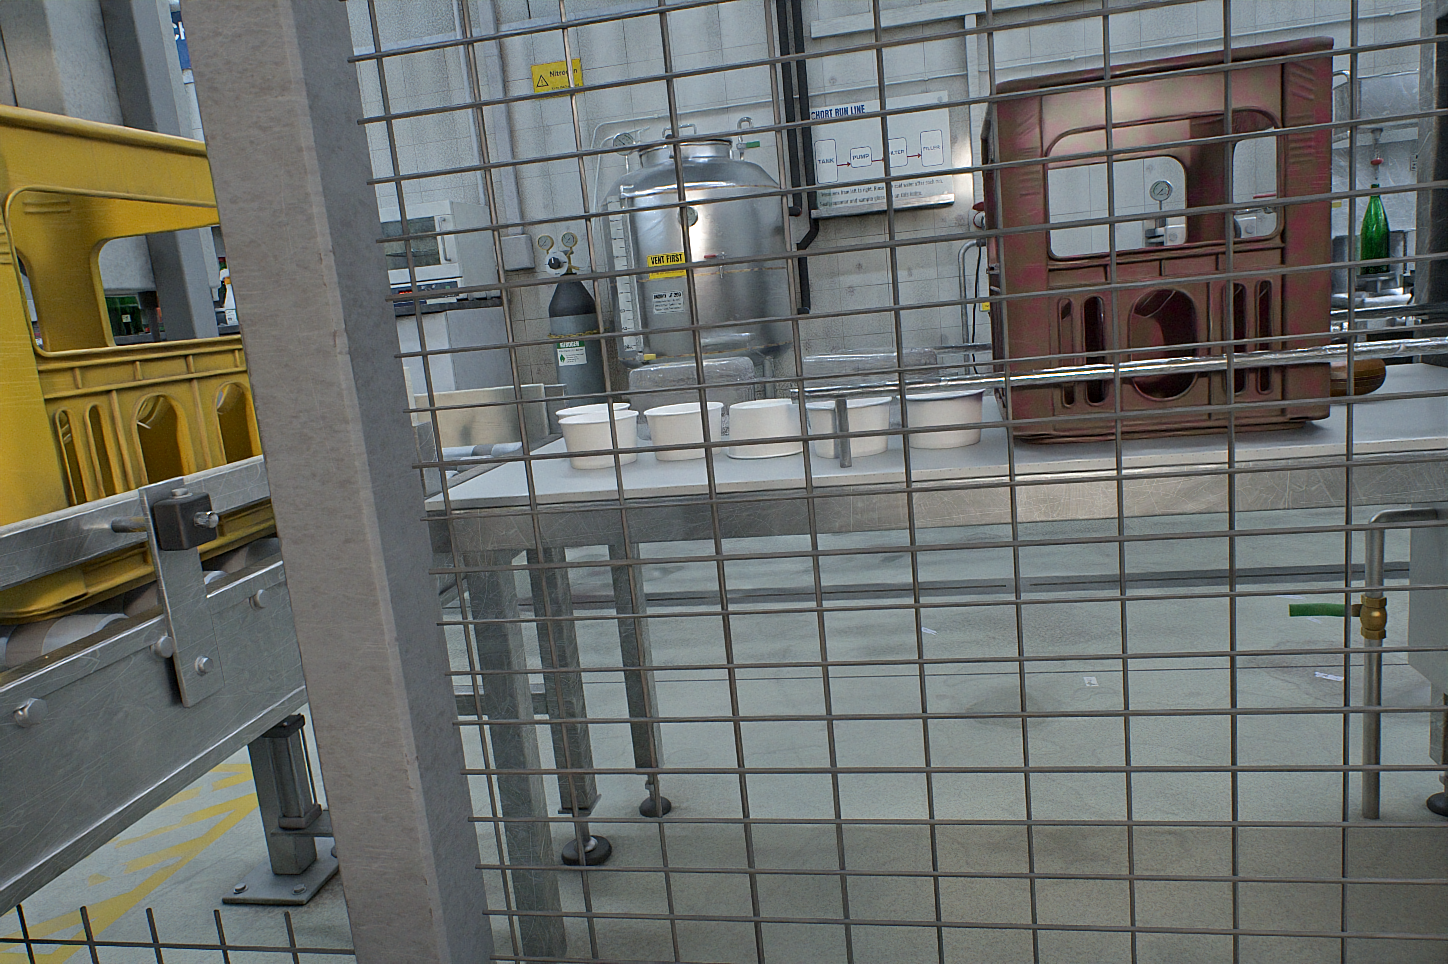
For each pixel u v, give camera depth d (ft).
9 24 4.185
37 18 4.157
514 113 14.184
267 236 1.667
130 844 5.724
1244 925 4.099
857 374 1.628
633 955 4.302
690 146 11.939
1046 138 3.207
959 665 7.092
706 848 5.076
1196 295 3.205
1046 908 4.335
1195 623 7.429
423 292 1.742
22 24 4.174
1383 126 11.001
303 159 1.629
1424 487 2.950
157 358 2.717
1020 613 1.667
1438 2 4.150
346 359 1.693
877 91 13.237
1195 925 4.130
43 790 2.040
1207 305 3.204
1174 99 3.109
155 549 2.333
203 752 2.469
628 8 13.605
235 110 1.634
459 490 3.698
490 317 13.994
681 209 1.641
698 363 1.684
